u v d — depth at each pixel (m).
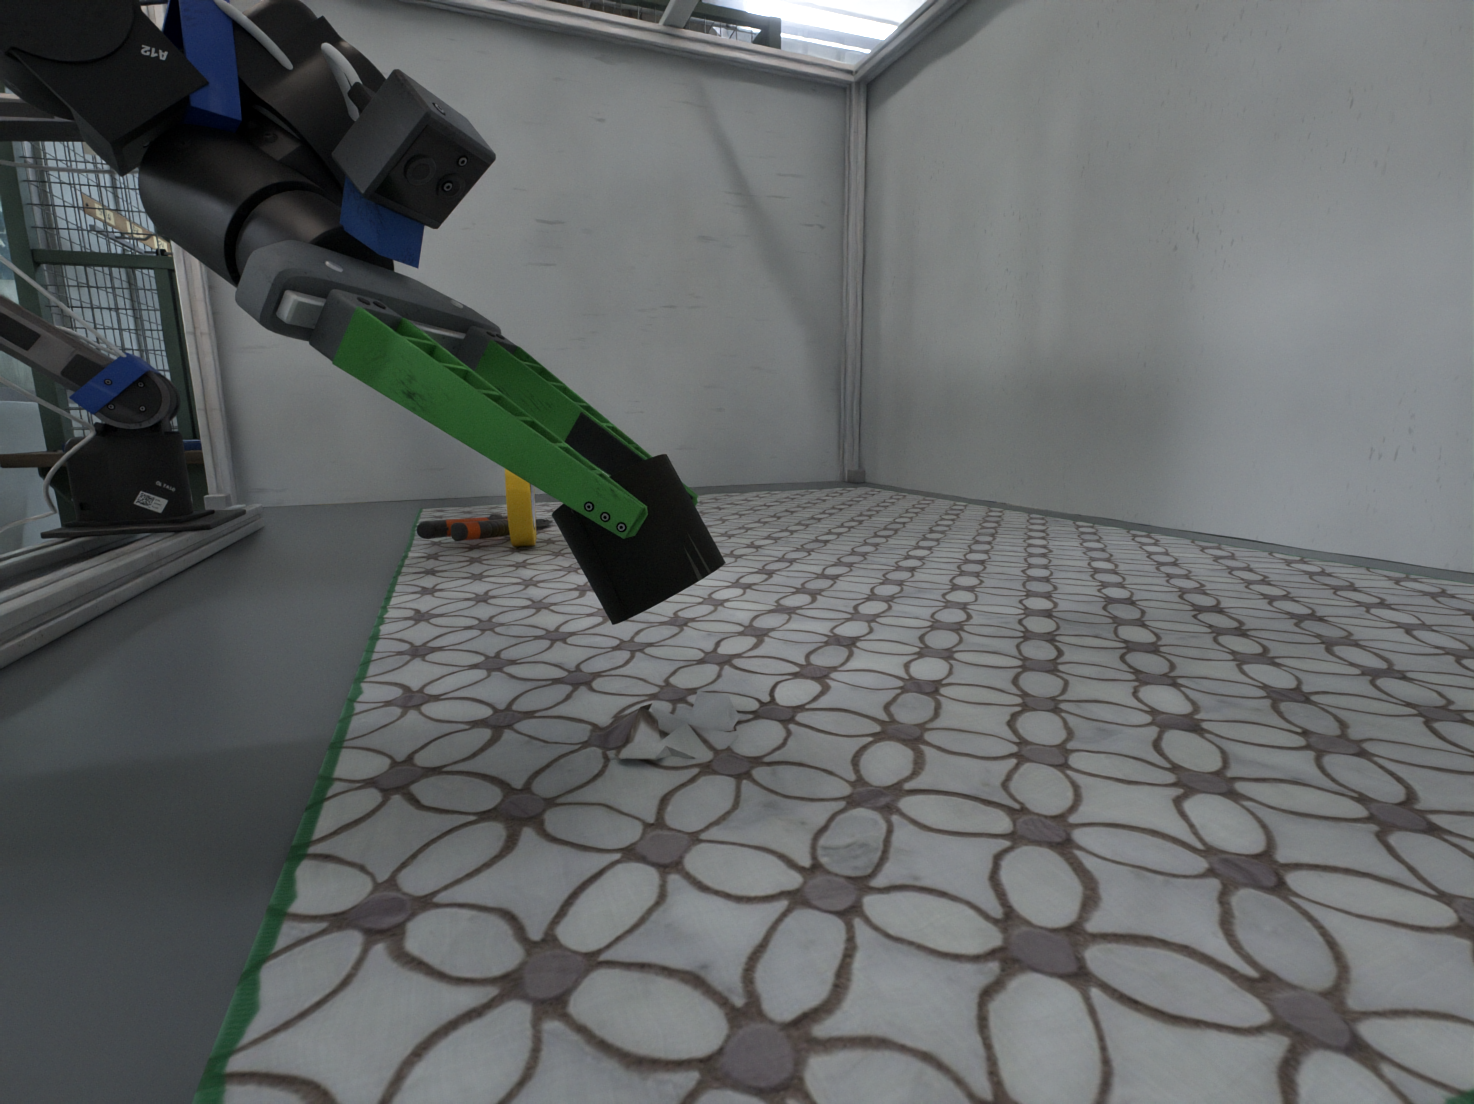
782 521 0.897
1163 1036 0.147
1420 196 0.596
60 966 0.169
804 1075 0.139
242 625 0.455
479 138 0.279
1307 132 0.671
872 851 0.211
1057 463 0.982
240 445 1.082
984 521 0.887
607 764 0.264
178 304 1.725
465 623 0.454
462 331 0.313
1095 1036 0.147
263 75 0.283
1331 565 0.612
